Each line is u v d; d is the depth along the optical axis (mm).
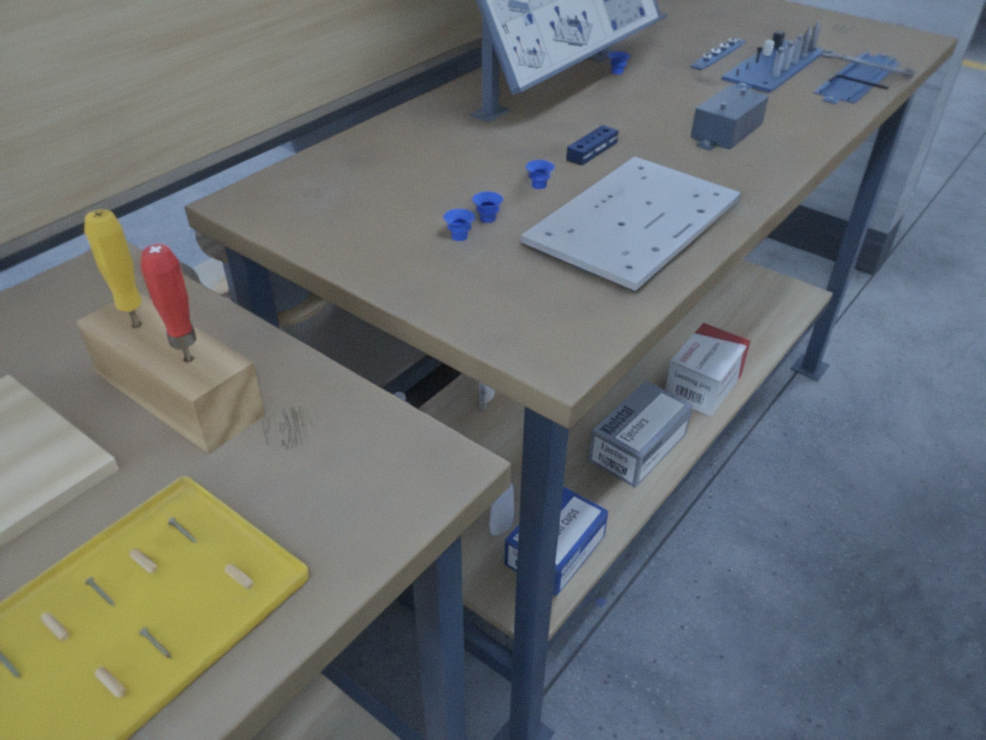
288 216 1149
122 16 1052
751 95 1352
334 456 812
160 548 724
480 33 1617
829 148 1323
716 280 1085
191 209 1161
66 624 667
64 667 639
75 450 794
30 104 1008
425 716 1120
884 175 1891
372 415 856
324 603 688
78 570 706
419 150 1302
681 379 1748
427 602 928
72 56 1024
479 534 1518
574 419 891
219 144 1247
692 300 1041
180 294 750
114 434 831
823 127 1381
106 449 816
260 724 637
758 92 1486
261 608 680
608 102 1447
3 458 785
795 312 2035
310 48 1307
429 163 1270
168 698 616
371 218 1148
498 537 1513
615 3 1457
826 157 1300
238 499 770
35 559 718
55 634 654
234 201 1178
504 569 1461
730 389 1810
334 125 2085
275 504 766
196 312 983
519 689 1366
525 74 1299
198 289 1018
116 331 842
